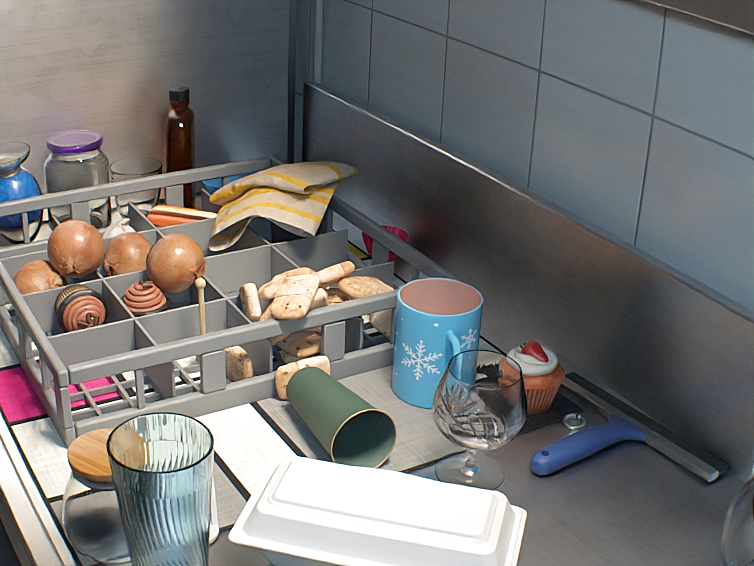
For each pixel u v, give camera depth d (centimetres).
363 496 90.4
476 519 87.9
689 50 106.1
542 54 127.3
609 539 98.1
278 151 180.0
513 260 135.5
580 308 125.6
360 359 123.9
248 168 162.3
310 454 109.7
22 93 152.5
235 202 146.1
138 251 137.2
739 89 101.3
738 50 100.1
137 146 166.2
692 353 110.2
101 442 92.1
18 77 151.2
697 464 107.2
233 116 172.8
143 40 159.1
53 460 106.5
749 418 104.3
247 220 141.8
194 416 114.9
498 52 134.9
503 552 87.7
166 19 159.6
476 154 143.9
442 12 143.6
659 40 109.6
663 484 106.2
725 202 106.4
